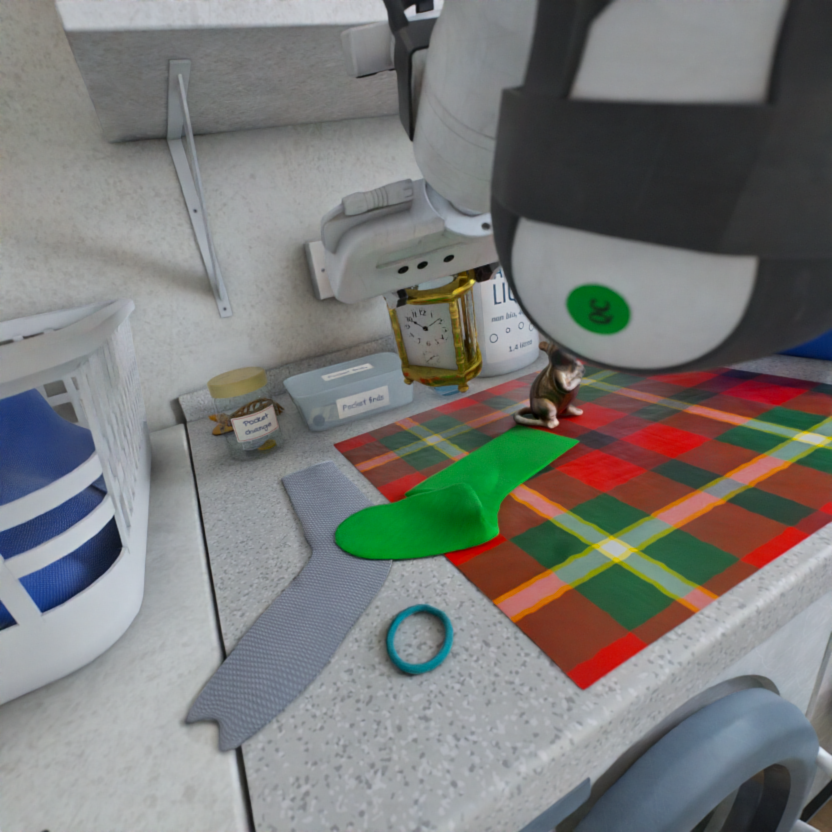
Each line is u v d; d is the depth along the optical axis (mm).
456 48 185
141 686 258
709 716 392
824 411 394
